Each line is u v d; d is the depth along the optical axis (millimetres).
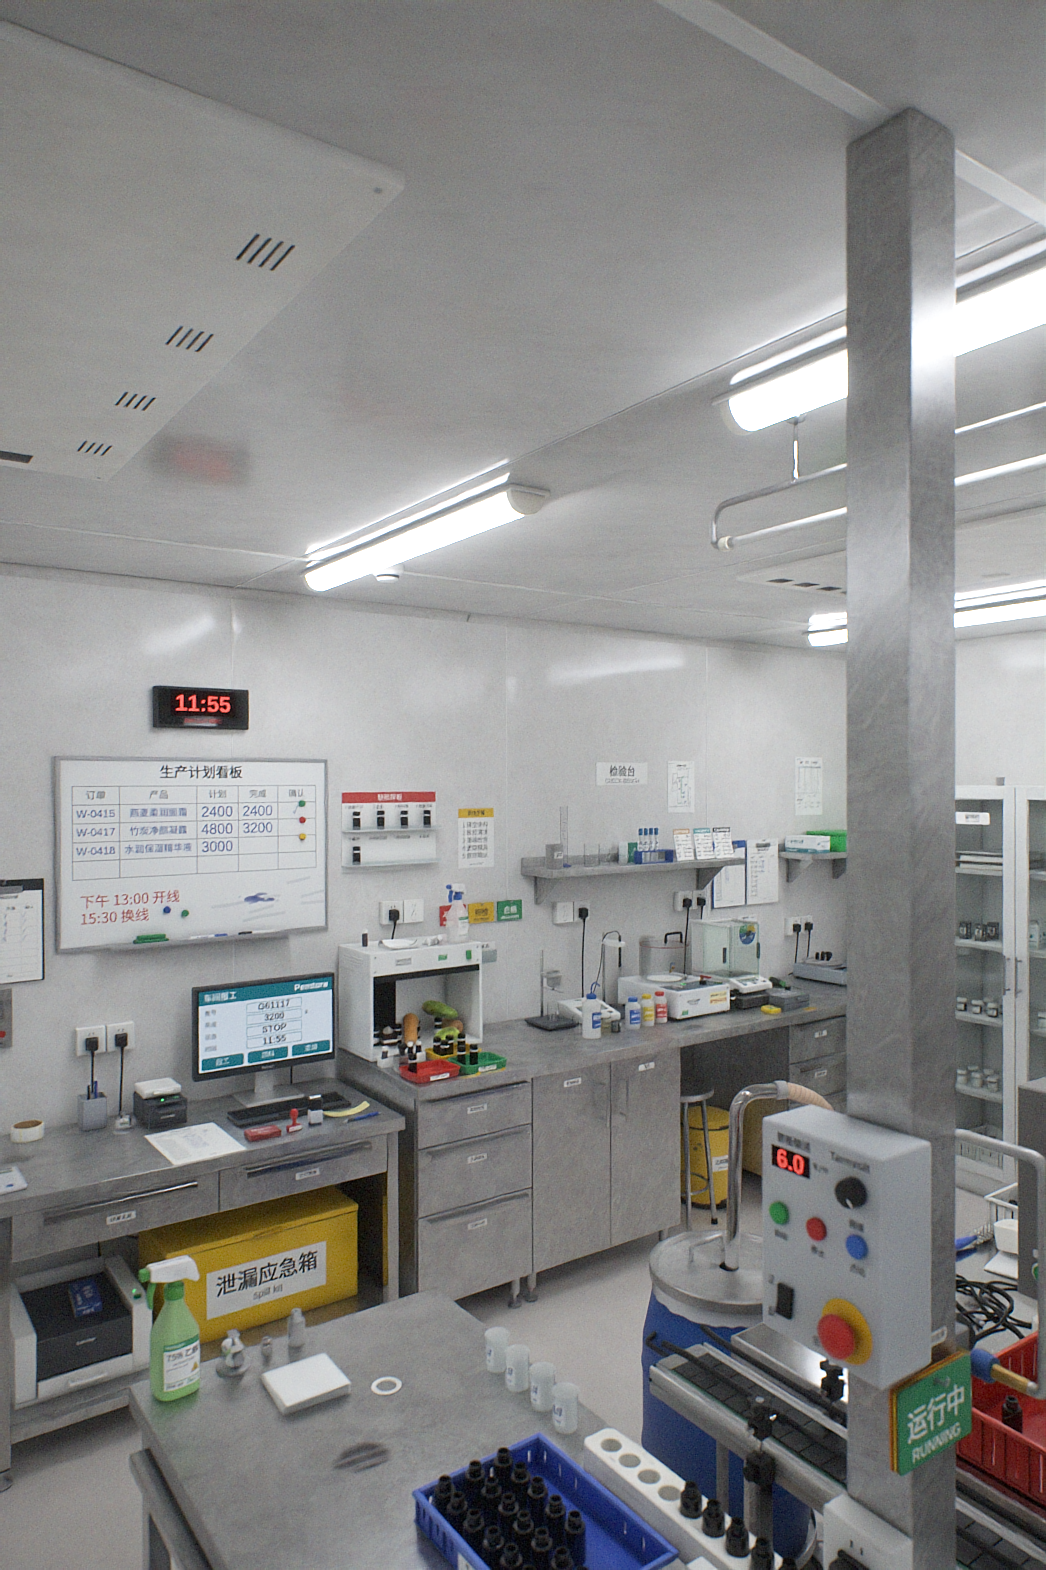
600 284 1406
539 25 924
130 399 1804
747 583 3534
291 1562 1361
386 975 3623
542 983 4209
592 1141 3733
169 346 1557
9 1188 2718
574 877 4478
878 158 1064
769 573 3272
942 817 1069
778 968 5229
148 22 919
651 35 937
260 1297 3209
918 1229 1006
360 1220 3666
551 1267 3890
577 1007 4221
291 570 3295
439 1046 3642
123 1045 3342
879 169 1063
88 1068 3340
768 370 1701
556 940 4423
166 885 3469
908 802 1040
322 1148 3172
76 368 1638
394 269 1363
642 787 4701
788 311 1489
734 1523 1321
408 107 1036
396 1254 3329
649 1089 3890
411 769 4016
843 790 5519
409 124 1063
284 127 1064
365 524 2710
